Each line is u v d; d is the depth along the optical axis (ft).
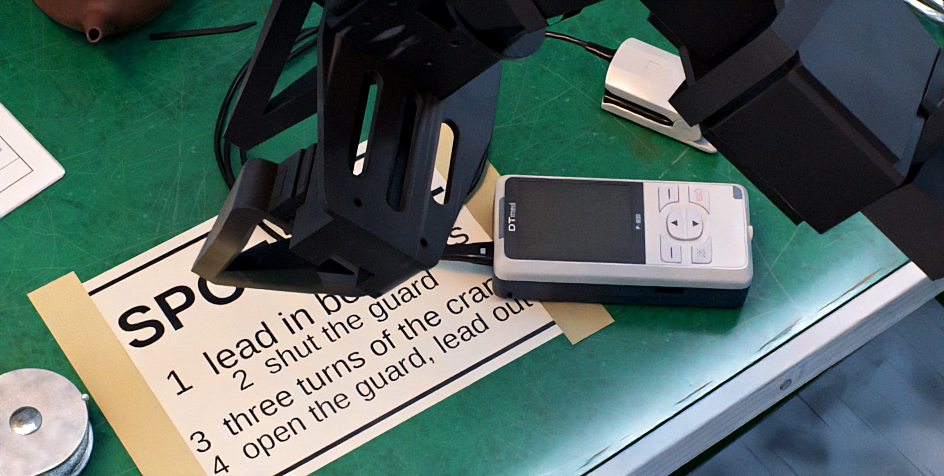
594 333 3.417
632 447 3.314
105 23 3.504
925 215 2.062
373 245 2.103
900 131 1.975
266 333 3.384
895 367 3.976
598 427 3.331
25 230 3.461
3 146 3.535
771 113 1.962
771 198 2.030
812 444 3.885
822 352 3.447
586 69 3.686
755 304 3.460
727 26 2.012
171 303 3.403
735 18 2.004
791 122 1.960
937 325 4.028
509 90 3.654
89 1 3.531
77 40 3.662
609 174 3.576
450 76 2.202
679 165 3.592
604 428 3.330
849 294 3.479
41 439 3.187
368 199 2.106
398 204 2.202
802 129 1.961
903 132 1.977
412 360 3.372
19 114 3.577
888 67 2.010
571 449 3.308
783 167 1.994
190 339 3.371
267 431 3.295
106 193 3.506
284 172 2.207
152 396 3.315
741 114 1.974
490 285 3.451
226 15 3.706
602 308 3.438
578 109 3.641
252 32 3.690
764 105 1.959
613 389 3.366
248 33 3.688
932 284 3.551
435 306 3.425
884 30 2.035
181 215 3.491
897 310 3.535
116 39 3.667
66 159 3.536
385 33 2.163
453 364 3.373
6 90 3.601
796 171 1.992
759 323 3.442
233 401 3.319
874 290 3.484
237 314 3.399
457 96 2.254
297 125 3.595
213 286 3.423
